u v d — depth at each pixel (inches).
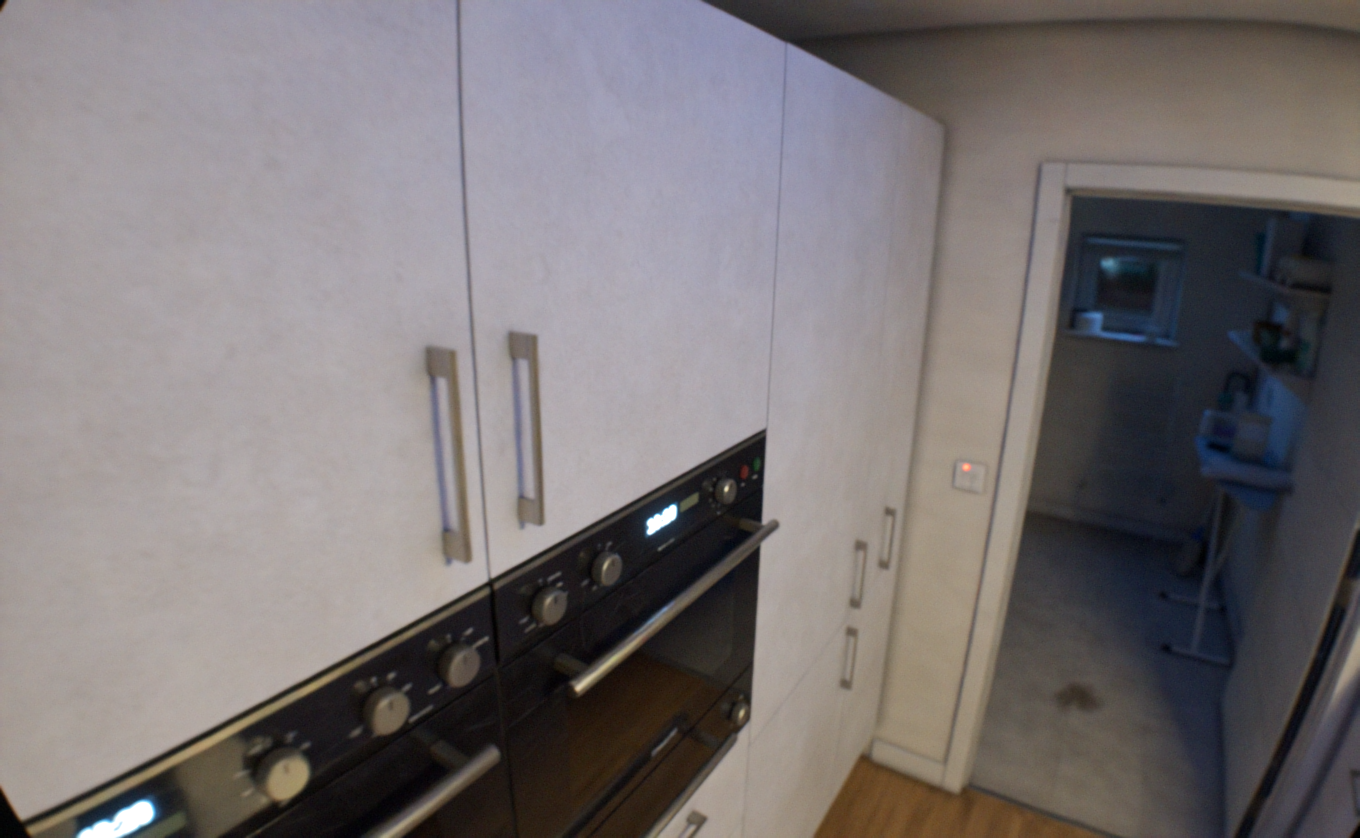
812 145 43.62
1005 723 100.17
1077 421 164.96
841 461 59.15
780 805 61.73
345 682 20.73
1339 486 68.18
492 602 26.09
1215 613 127.22
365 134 18.58
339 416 19.42
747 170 37.07
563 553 28.99
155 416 15.16
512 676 27.46
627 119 27.99
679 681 42.88
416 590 22.77
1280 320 127.64
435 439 22.49
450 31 20.23
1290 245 109.92
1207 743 92.92
